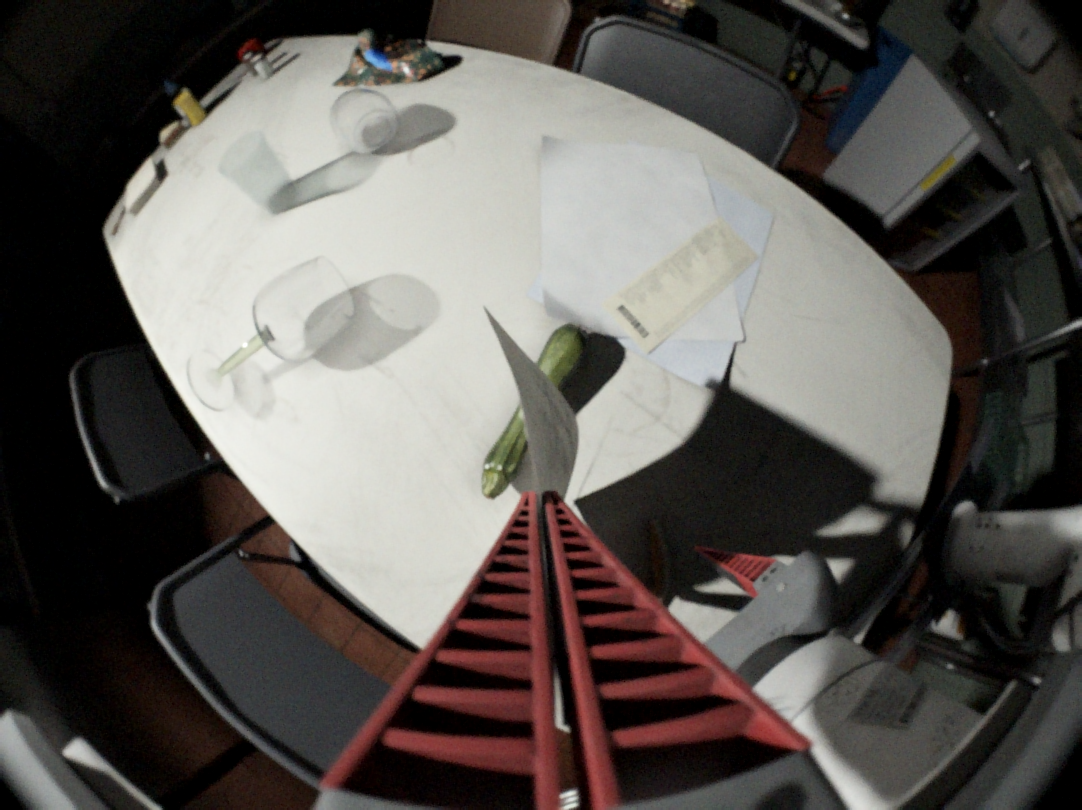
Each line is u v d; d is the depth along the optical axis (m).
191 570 0.418
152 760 0.332
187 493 1.114
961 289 1.138
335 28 1.739
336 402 0.382
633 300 0.386
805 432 0.353
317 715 0.356
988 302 0.874
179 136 0.541
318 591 1.036
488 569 0.073
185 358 0.406
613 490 0.354
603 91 0.458
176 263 0.445
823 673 0.084
